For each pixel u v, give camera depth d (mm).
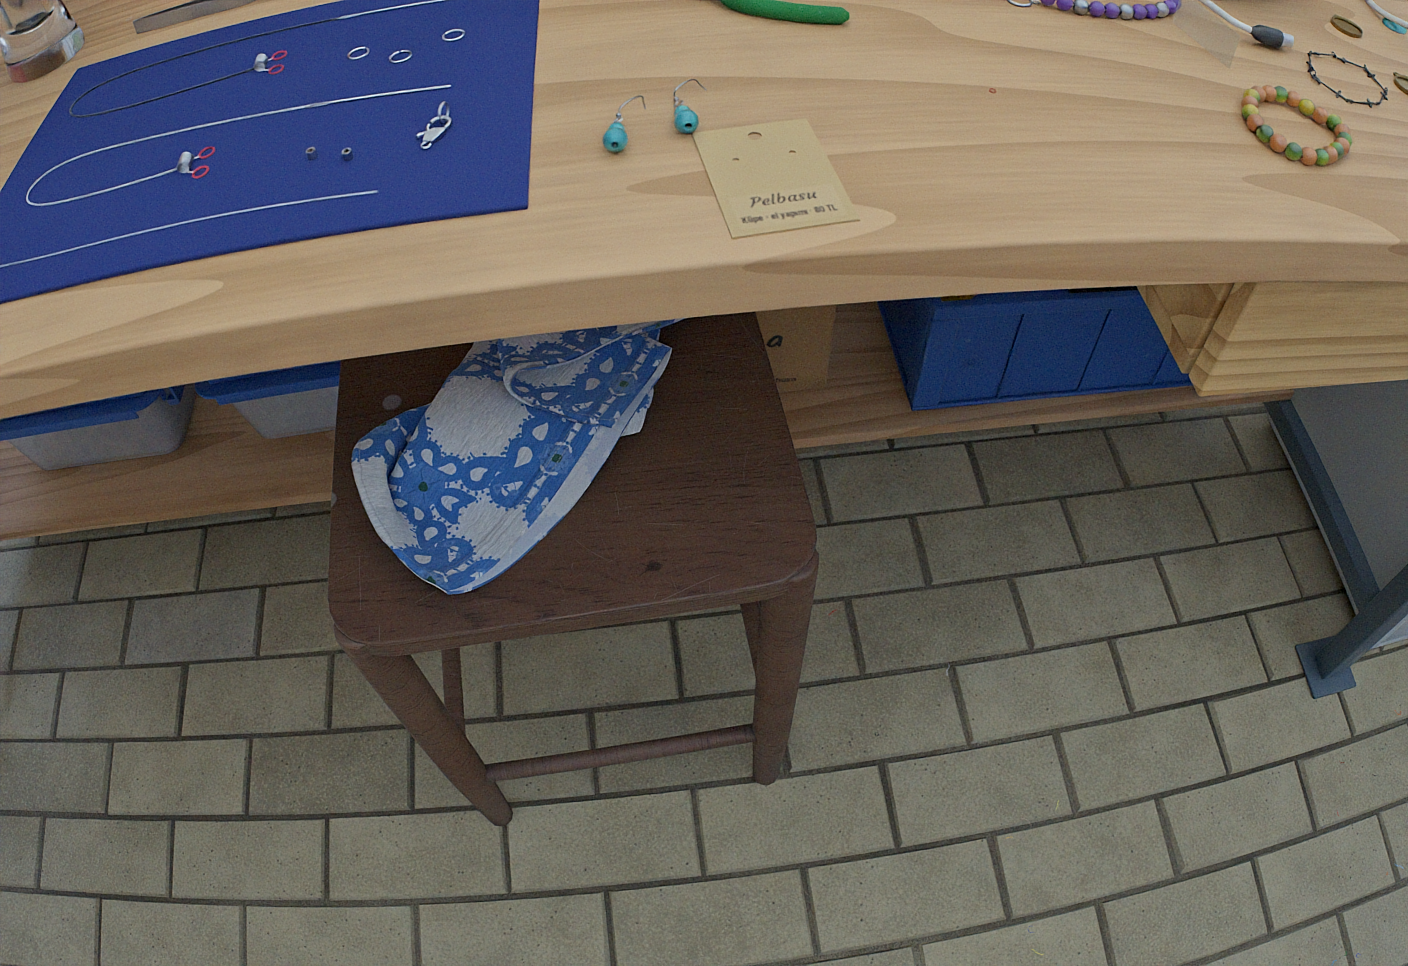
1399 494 956
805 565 616
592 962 889
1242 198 378
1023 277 372
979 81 421
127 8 523
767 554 617
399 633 588
